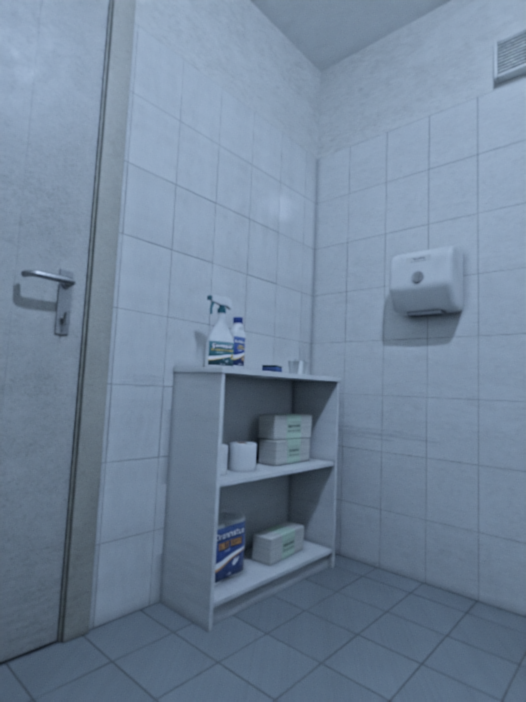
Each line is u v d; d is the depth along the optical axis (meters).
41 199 1.244
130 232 1.458
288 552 1.747
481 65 1.790
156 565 1.498
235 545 1.546
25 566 1.186
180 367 1.542
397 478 1.859
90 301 1.330
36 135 1.239
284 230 2.088
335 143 2.250
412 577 1.777
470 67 1.820
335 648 1.274
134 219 1.471
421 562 1.759
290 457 1.788
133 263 1.463
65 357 1.283
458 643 1.328
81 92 1.343
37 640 1.203
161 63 1.573
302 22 2.051
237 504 1.785
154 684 1.088
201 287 1.686
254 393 1.881
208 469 1.400
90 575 1.305
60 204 1.285
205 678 1.119
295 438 1.828
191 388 1.496
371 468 1.943
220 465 1.385
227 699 1.047
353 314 2.081
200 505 1.408
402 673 1.174
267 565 1.657
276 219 2.044
